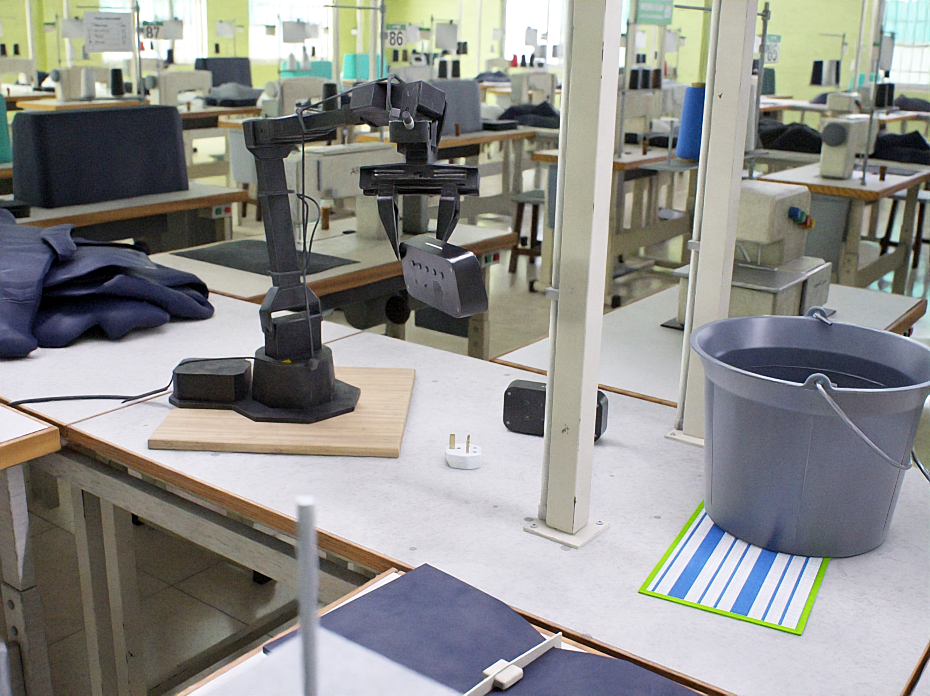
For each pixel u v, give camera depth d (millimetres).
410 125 1197
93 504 1681
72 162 3459
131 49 3855
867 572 1201
